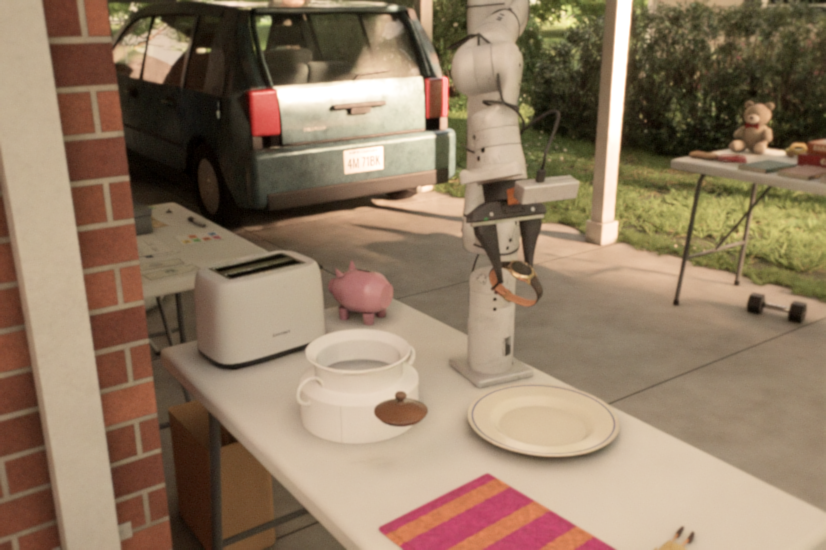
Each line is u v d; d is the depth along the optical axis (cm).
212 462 183.2
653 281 448.2
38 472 128.4
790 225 535.1
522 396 153.8
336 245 520.4
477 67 118.1
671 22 775.5
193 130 546.5
